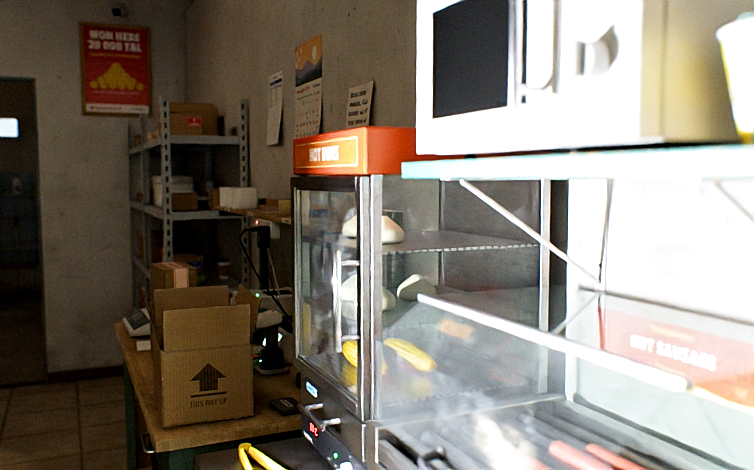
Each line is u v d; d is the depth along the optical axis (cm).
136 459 291.3
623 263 111.6
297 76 261.1
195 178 472.0
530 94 77.8
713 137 67.5
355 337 108.3
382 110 193.3
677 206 101.4
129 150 473.0
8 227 878.5
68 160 466.0
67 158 465.7
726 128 68.2
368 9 199.5
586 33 69.2
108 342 485.0
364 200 106.6
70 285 472.1
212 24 401.8
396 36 183.6
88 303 477.7
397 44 183.2
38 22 452.7
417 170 101.2
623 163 63.9
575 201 121.6
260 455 131.7
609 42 66.3
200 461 134.5
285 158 279.2
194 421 164.6
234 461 134.4
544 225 121.2
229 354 166.6
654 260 105.7
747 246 91.2
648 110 63.8
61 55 459.8
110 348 485.8
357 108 208.5
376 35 195.1
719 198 94.8
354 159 109.4
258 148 317.2
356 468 116.1
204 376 164.7
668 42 64.2
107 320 483.7
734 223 92.8
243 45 336.1
